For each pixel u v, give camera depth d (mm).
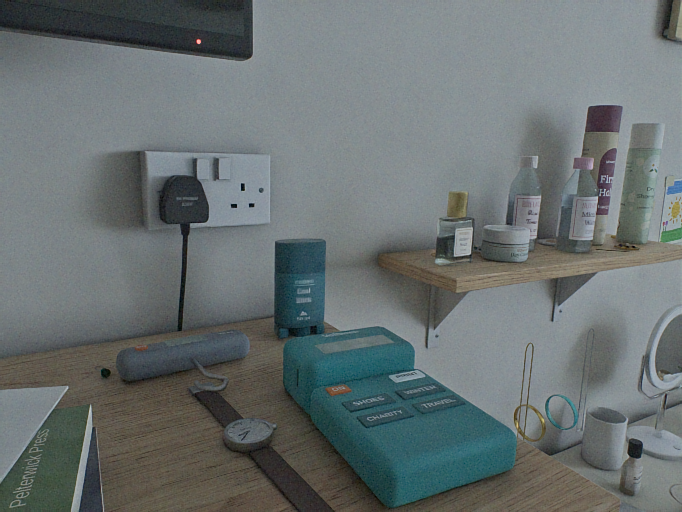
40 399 365
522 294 980
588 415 1067
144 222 601
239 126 644
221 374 519
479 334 940
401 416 380
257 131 657
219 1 485
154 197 580
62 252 570
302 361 438
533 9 859
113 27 446
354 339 477
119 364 491
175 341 525
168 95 596
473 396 962
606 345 1157
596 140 881
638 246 922
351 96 716
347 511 329
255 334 632
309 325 626
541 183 949
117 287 606
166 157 578
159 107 593
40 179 547
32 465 294
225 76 624
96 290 595
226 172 611
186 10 472
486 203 888
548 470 379
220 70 620
